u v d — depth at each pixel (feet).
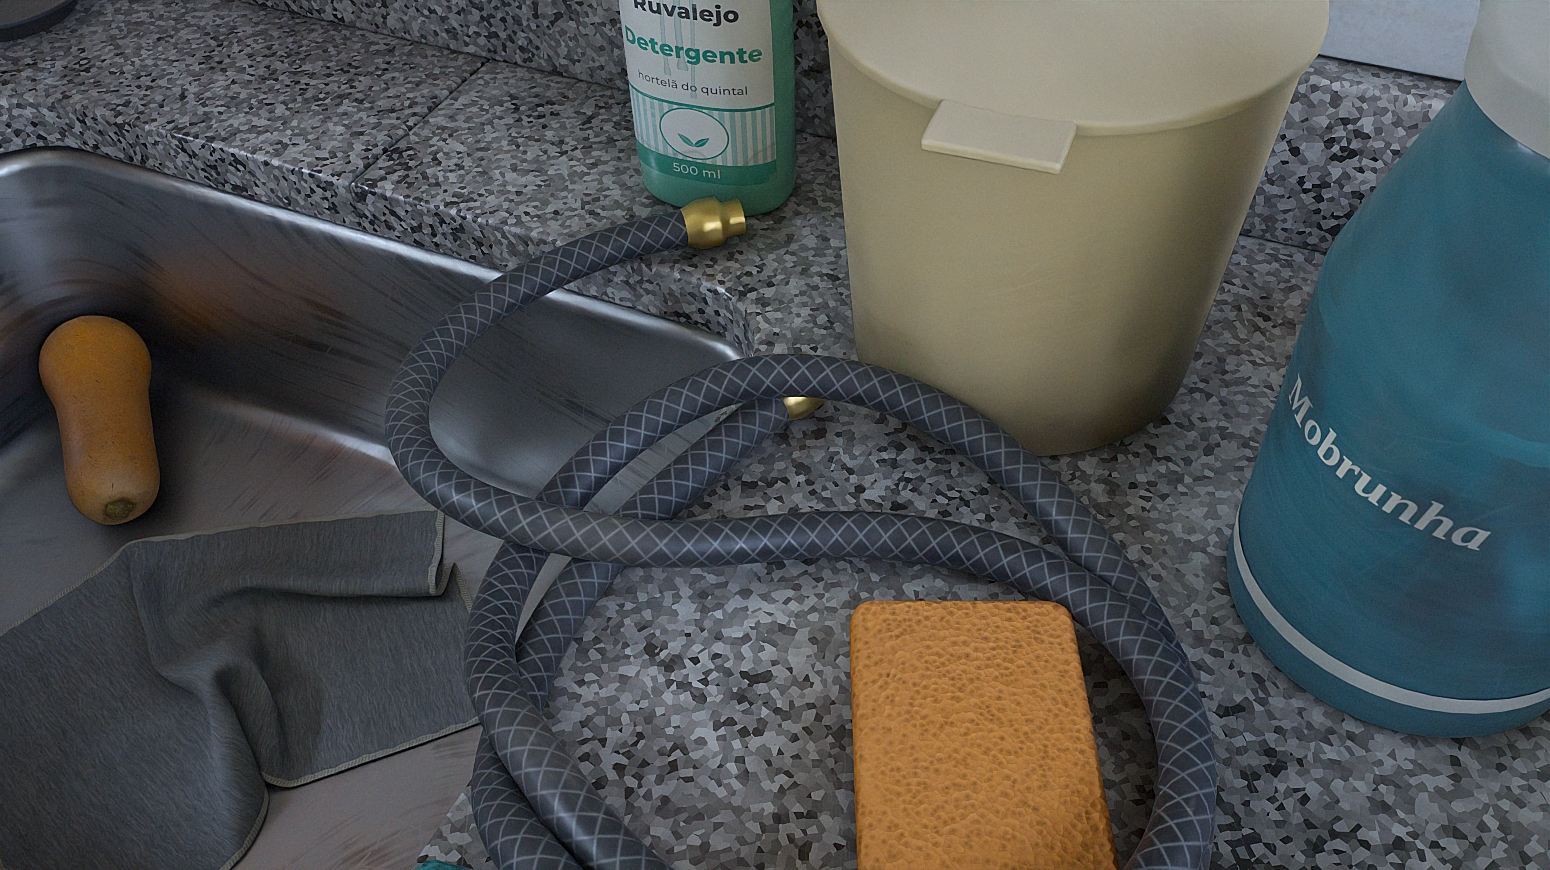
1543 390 1.037
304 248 2.244
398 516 2.409
